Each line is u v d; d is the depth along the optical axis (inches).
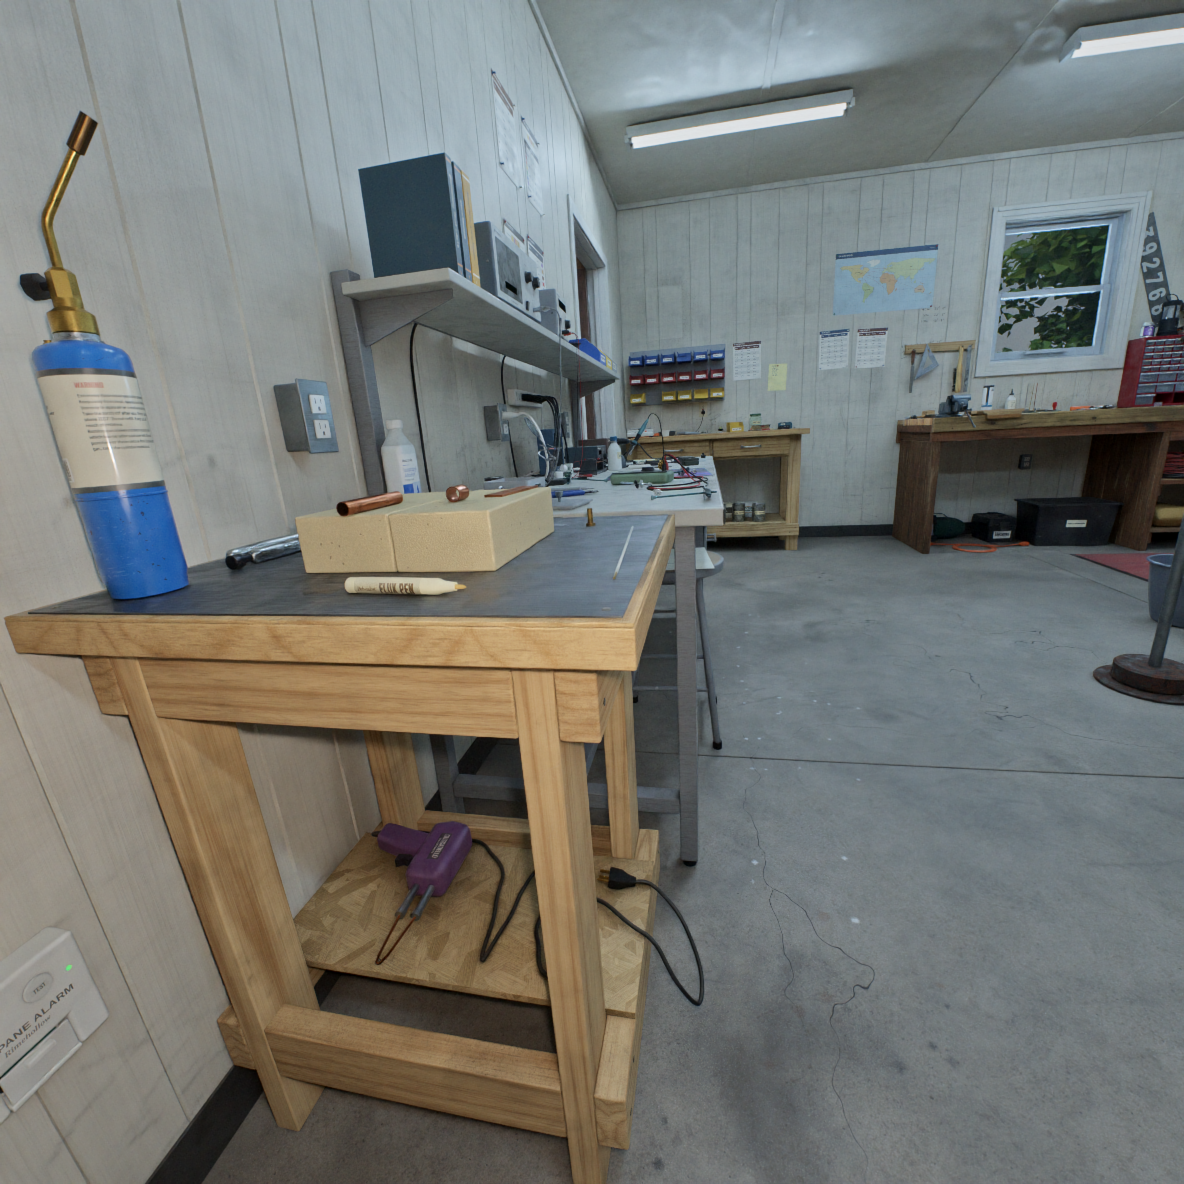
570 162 106.48
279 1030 26.95
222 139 29.17
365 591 19.34
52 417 18.87
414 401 49.09
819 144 131.30
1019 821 48.71
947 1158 26.51
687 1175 26.66
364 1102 30.57
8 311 20.04
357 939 31.40
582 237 119.32
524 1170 27.23
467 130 59.95
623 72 100.69
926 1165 26.32
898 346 157.18
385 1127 29.34
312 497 36.27
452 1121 29.47
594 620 15.41
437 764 48.19
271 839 32.57
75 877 22.18
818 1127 28.19
